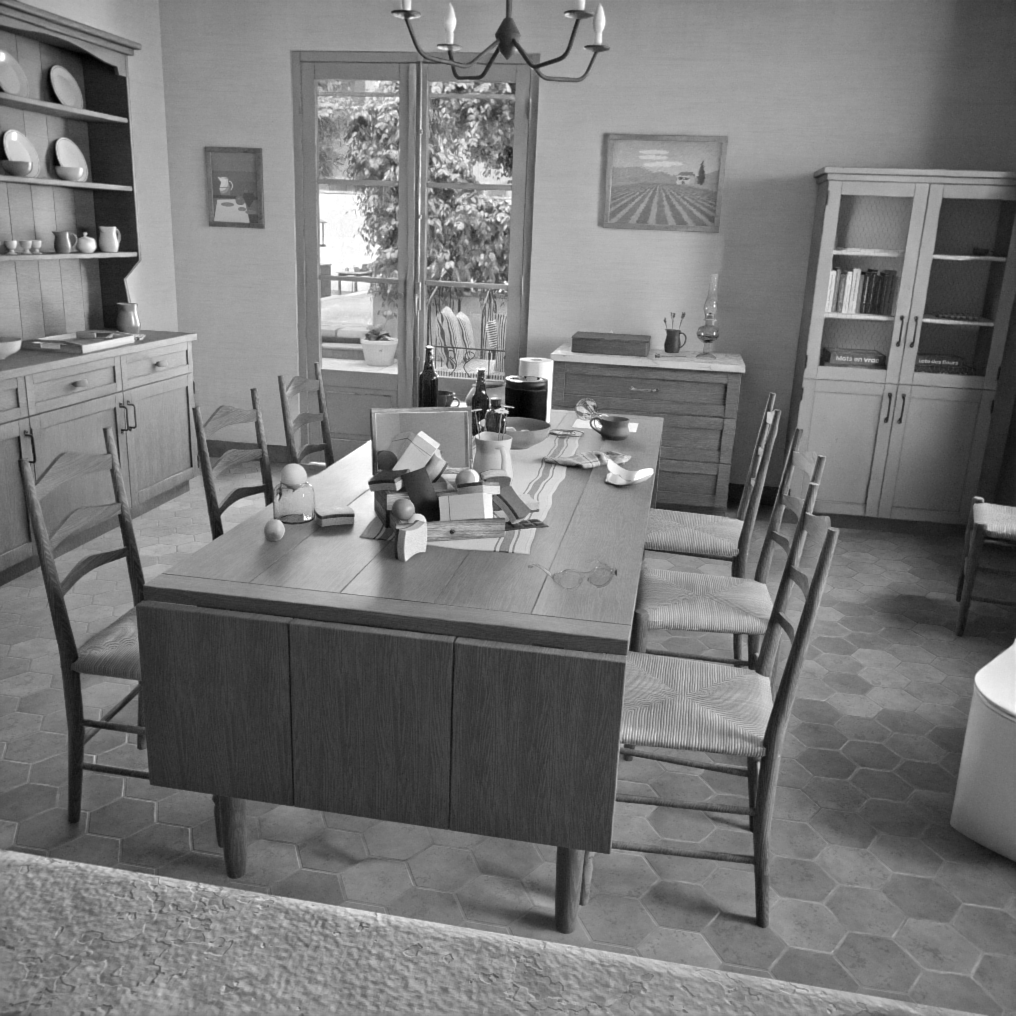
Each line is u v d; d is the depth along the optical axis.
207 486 2.788
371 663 1.766
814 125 4.829
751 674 2.280
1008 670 2.364
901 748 2.852
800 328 5.086
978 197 4.424
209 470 2.782
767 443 3.100
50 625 3.454
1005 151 4.703
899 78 4.701
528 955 0.172
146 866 2.200
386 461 2.343
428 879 2.196
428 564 2.025
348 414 5.763
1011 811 2.236
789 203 4.952
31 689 2.989
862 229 4.911
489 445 2.525
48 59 4.406
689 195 5.015
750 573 4.289
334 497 2.488
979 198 4.425
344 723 1.814
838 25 4.687
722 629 2.588
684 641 3.541
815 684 3.241
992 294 4.781
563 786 1.763
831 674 3.321
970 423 4.714
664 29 4.836
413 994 0.162
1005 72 4.611
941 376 4.670
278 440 5.865
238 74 5.296
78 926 0.174
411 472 2.233
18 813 2.374
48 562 2.146
